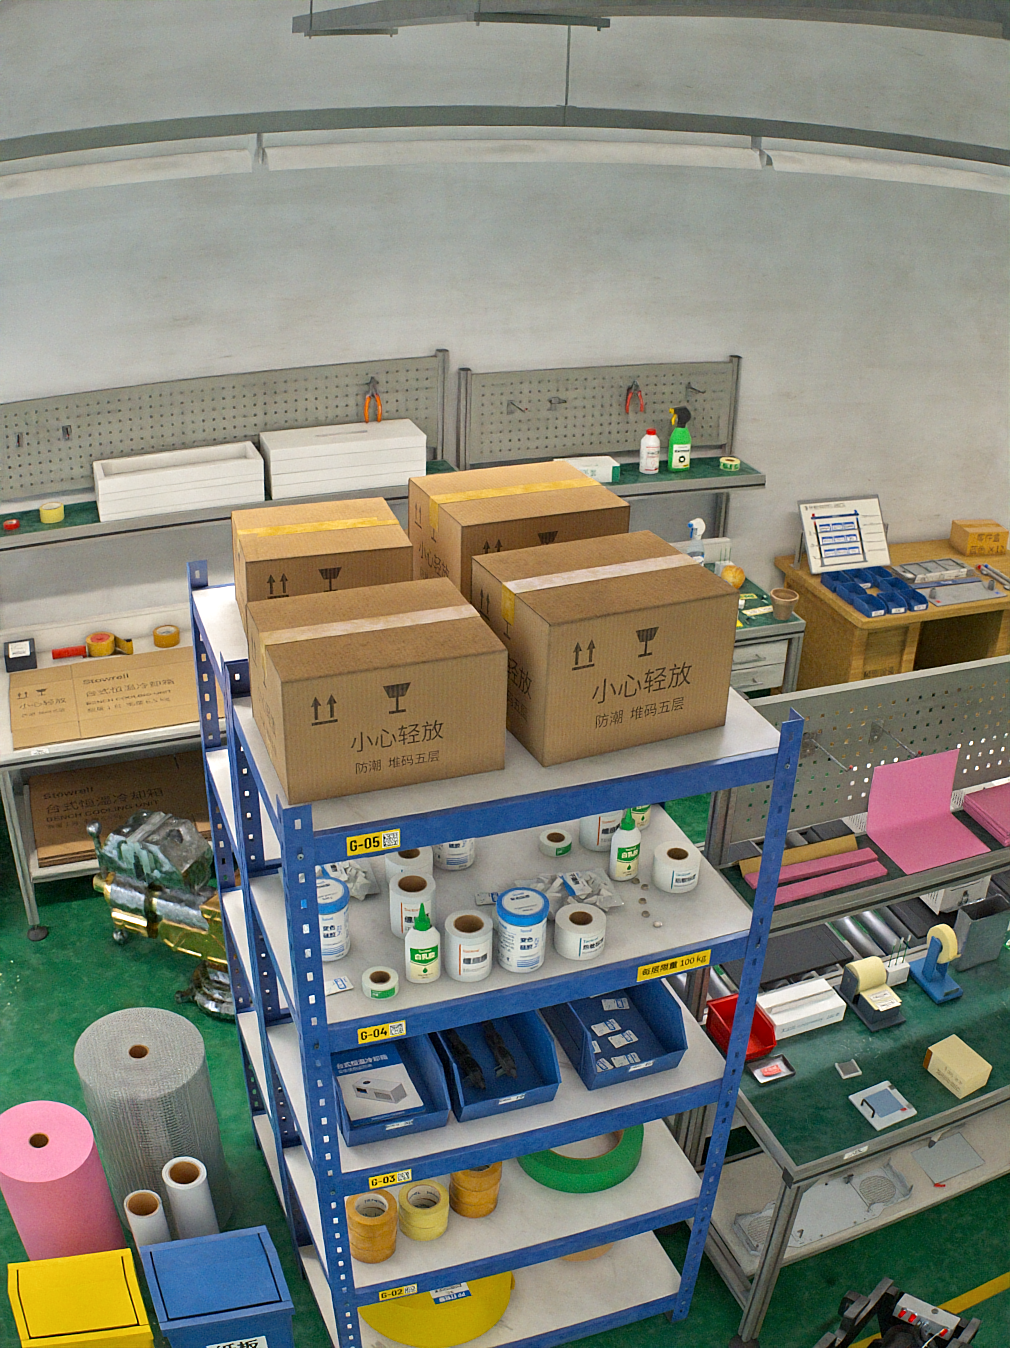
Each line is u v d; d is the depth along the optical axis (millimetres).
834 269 5229
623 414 5141
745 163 3017
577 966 2361
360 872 2534
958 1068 2801
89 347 4297
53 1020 3985
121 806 4682
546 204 4670
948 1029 3009
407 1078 2621
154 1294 2538
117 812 4646
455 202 4544
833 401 5530
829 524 5621
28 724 4166
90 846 4446
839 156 3152
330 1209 2395
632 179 4738
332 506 2687
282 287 4465
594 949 2374
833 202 5078
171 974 4244
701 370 5174
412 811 2067
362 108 2704
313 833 2002
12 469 4338
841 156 3156
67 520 4327
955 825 2973
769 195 4966
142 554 4728
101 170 2501
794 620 5097
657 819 2797
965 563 5736
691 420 5264
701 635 2224
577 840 2720
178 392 4452
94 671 4514
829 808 2880
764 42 4632
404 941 2407
